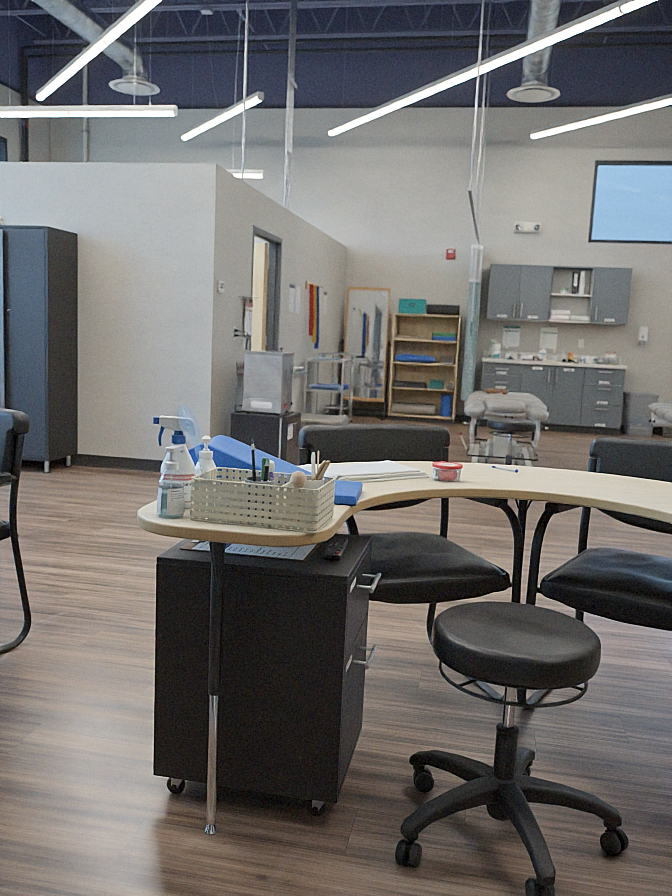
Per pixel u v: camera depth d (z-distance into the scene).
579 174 10.667
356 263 11.382
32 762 2.138
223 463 2.022
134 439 6.417
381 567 2.434
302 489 1.698
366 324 11.175
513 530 2.515
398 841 1.876
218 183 6.079
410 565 2.460
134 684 2.627
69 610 3.270
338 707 1.865
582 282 10.552
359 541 2.129
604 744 2.376
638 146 10.486
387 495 2.175
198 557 1.913
